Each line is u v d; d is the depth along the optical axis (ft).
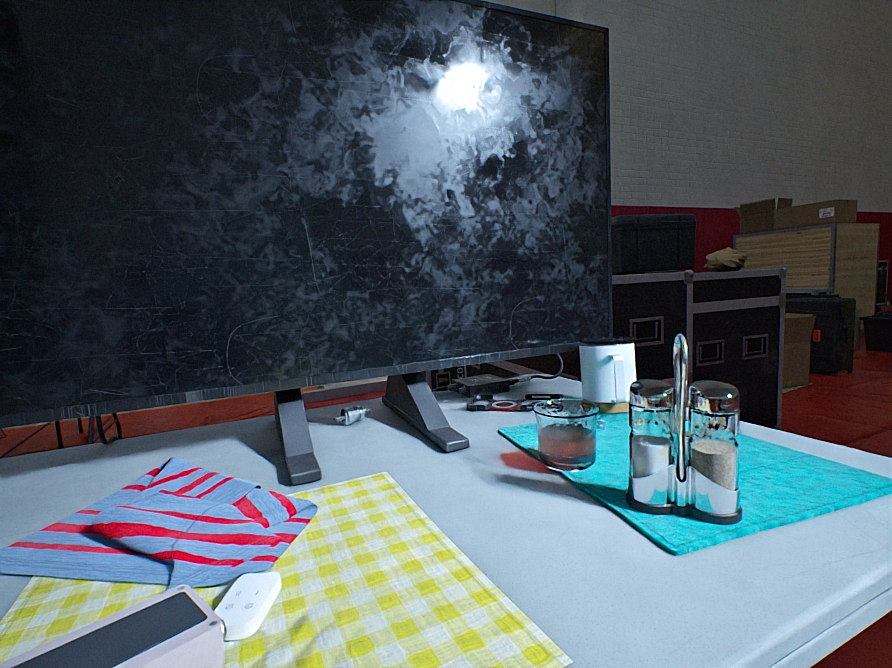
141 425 11.680
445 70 2.261
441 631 0.991
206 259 1.912
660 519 1.371
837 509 1.391
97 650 0.806
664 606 1.032
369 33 2.100
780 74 25.444
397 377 2.597
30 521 1.611
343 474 1.868
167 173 1.831
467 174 2.355
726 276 6.672
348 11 2.055
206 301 1.925
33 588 1.222
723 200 24.359
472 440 2.185
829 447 1.868
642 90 21.413
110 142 1.749
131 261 1.808
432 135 2.262
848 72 28.096
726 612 1.004
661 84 21.871
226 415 12.194
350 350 2.188
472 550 1.289
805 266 18.748
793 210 19.068
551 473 1.767
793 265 19.146
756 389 7.102
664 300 5.819
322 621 1.041
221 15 1.860
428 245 2.302
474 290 2.428
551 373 6.568
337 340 2.159
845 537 1.253
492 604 1.065
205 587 1.186
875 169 30.256
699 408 1.329
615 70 20.661
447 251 2.347
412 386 2.456
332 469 1.927
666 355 5.912
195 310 1.911
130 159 1.778
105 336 1.794
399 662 0.915
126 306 1.813
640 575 1.143
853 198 29.462
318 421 2.646
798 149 26.670
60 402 1.754
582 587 1.111
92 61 1.706
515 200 2.482
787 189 26.552
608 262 2.771
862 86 28.842
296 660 0.935
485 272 2.445
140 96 1.774
